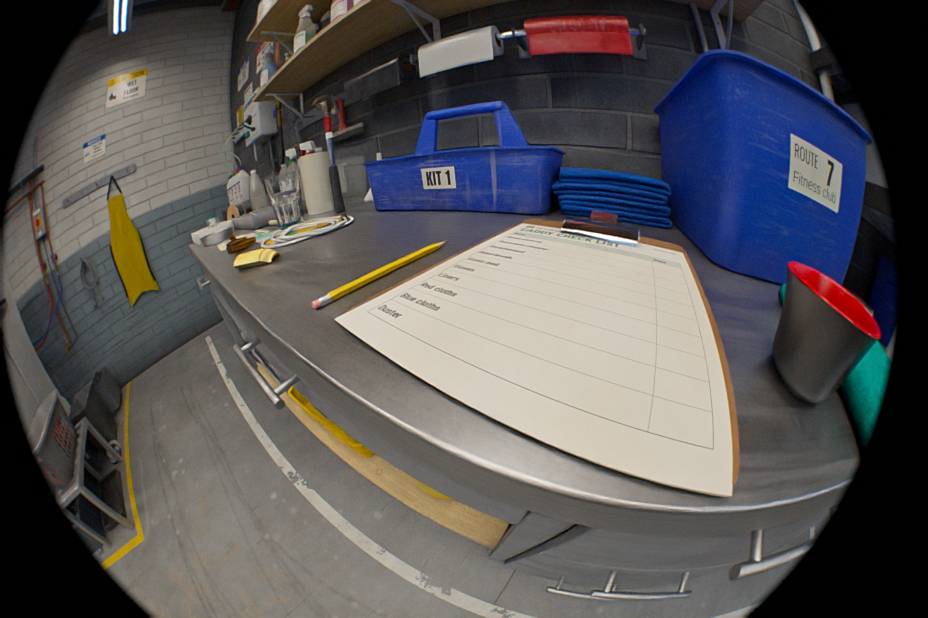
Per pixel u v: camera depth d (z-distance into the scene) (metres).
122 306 0.915
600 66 0.403
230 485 0.598
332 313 0.170
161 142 0.978
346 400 0.111
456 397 0.097
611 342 0.114
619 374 0.094
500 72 0.537
